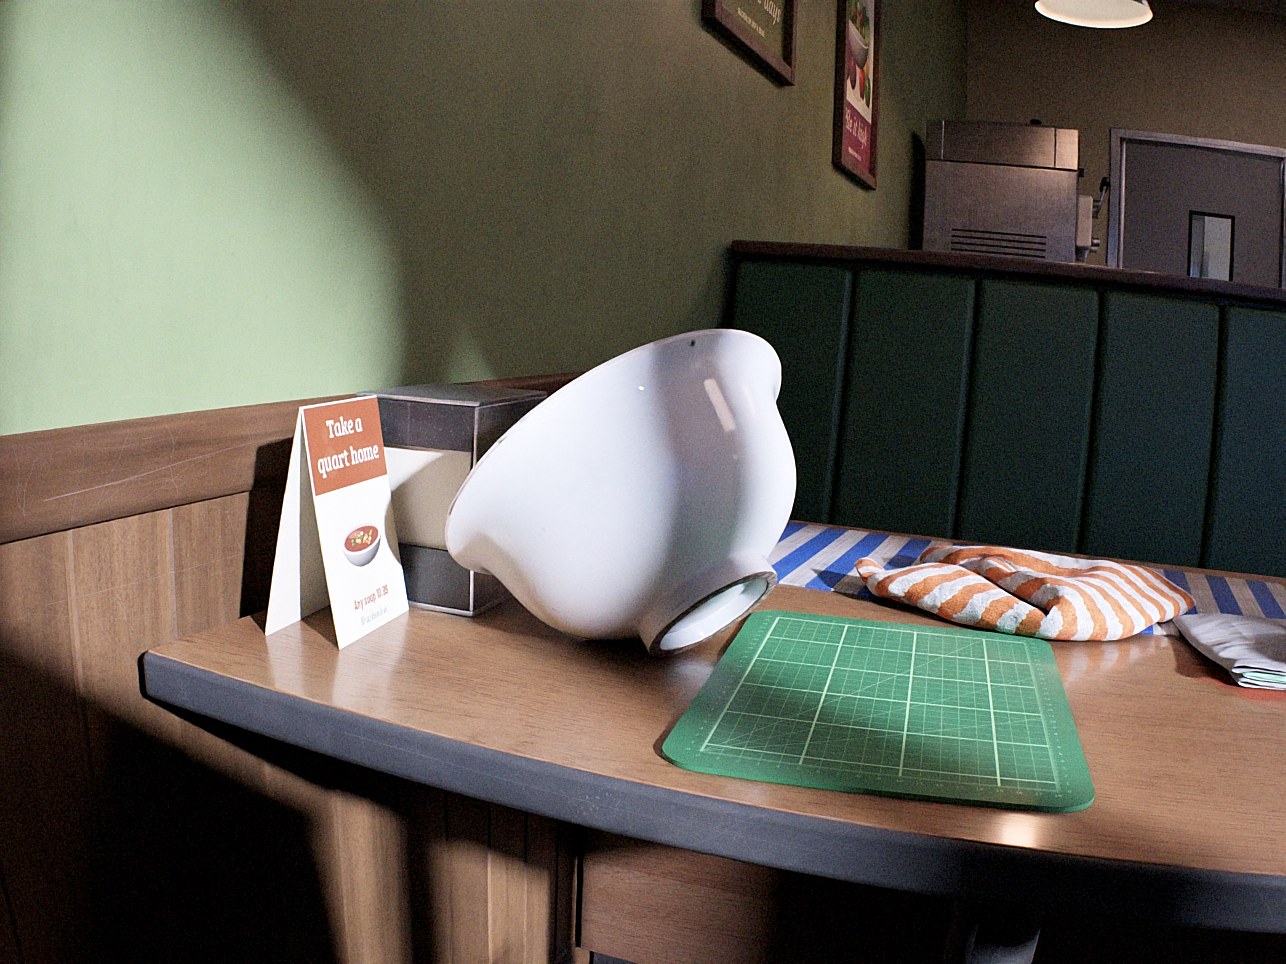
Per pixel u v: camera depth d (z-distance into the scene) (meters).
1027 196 3.334
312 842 0.835
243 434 0.703
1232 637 0.721
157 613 0.657
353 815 0.890
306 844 0.827
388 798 0.942
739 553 0.647
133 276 0.611
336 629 0.658
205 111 0.645
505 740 0.540
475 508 0.643
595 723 0.571
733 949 1.306
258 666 0.613
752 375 0.669
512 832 1.191
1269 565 1.386
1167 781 0.502
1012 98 5.147
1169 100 4.837
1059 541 1.503
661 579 0.629
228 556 0.720
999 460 1.537
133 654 0.637
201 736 0.704
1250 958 1.057
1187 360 1.435
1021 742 0.553
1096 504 1.484
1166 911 0.412
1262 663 0.644
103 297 0.590
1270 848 0.418
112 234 0.588
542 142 1.093
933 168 3.437
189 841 0.693
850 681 0.649
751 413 0.647
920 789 0.494
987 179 3.375
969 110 5.241
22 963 0.539
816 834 0.469
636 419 0.612
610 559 0.615
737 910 1.297
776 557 0.982
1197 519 1.428
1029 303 1.521
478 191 0.989
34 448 0.531
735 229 1.736
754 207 1.824
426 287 0.929
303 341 0.781
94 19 0.538
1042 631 0.737
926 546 1.062
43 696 0.564
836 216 2.445
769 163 1.885
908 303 1.587
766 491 0.645
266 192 0.717
